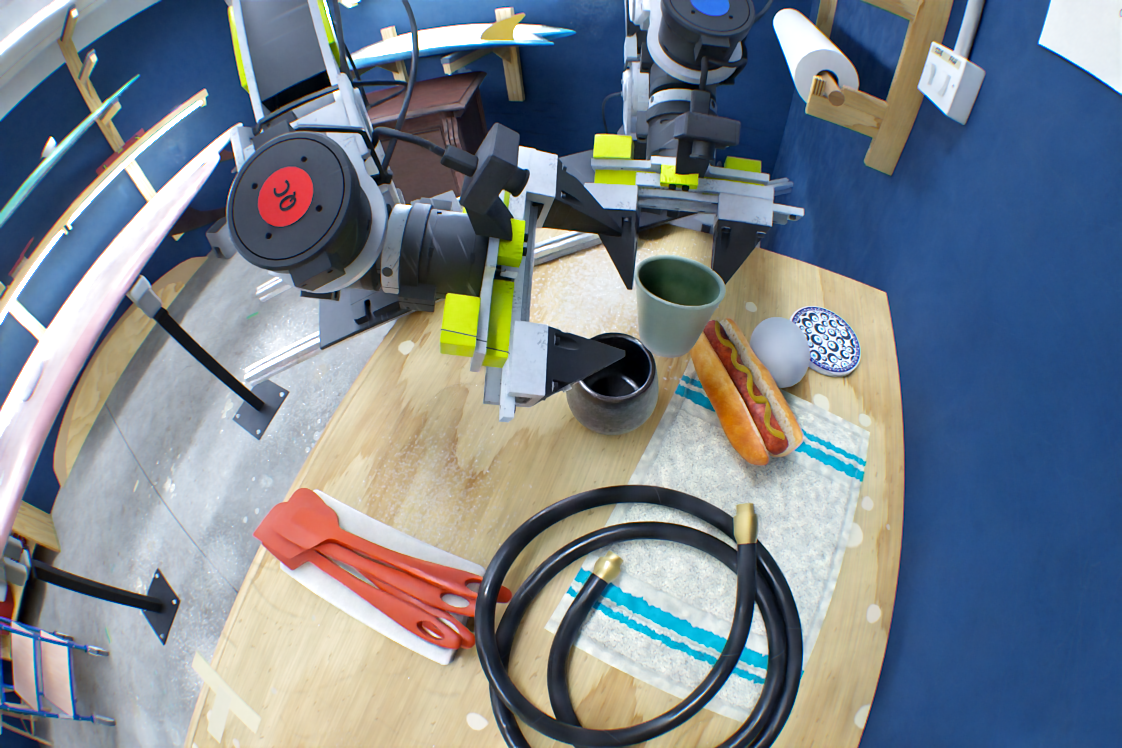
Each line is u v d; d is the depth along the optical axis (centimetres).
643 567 30.3
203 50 150.4
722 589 28.6
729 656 24.2
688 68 22.5
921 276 35.4
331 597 28.8
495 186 18.3
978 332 23.6
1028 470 14.7
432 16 159.3
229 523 121.3
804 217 99.8
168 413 153.0
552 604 29.6
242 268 211.2
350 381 153.6
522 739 22.6
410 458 37.4
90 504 122.6
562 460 36.4
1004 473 17.2
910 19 24.8
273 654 26.6
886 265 45.6
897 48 37.5
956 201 27.7
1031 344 16.3
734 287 46.2
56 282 112.8
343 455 37.9
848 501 30.9
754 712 21.8
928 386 31.1
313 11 16.9
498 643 26.7
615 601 29.0
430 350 44.2
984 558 16.5
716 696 23.8
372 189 18.2
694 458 35.0
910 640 20.7
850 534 29.6
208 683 23.6
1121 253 6.6
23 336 93.5
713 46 18.1
